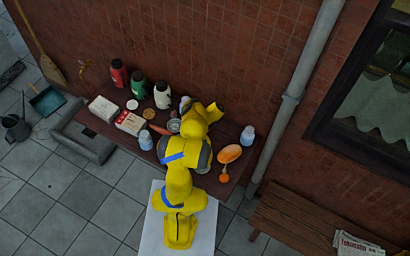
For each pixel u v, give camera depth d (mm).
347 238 2113
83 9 1982
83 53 2393
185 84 2037
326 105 1596
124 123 1992
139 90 2054
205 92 1995
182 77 1997
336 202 2189
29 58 3304
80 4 1959
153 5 1654
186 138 1358
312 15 1260
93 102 2056
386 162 1783
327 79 1455
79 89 2927
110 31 2013
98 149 2811
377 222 2122
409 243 2119
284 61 1501
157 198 1546
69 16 2117
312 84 1520
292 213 2221
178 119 2056
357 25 1200
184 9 1569
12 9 2432
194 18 1581
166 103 2062
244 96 1836
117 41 2057
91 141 2845
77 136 2863
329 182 2053
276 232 2158
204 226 1877
